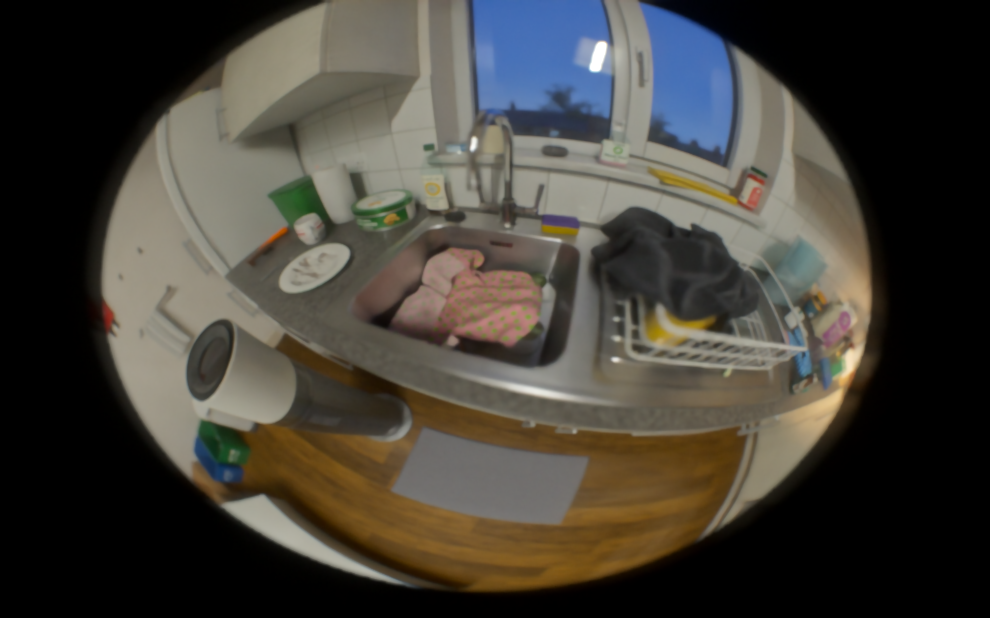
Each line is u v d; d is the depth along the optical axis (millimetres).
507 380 275
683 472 470
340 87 271
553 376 277
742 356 185
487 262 645
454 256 589
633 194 485
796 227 245
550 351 414
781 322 266
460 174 598
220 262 474
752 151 250
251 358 263
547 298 591
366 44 146
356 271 460
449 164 578
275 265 503
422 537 320
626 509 384
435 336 511
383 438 802
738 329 293
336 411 467
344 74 194
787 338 219
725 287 222
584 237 529
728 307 171
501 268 646
